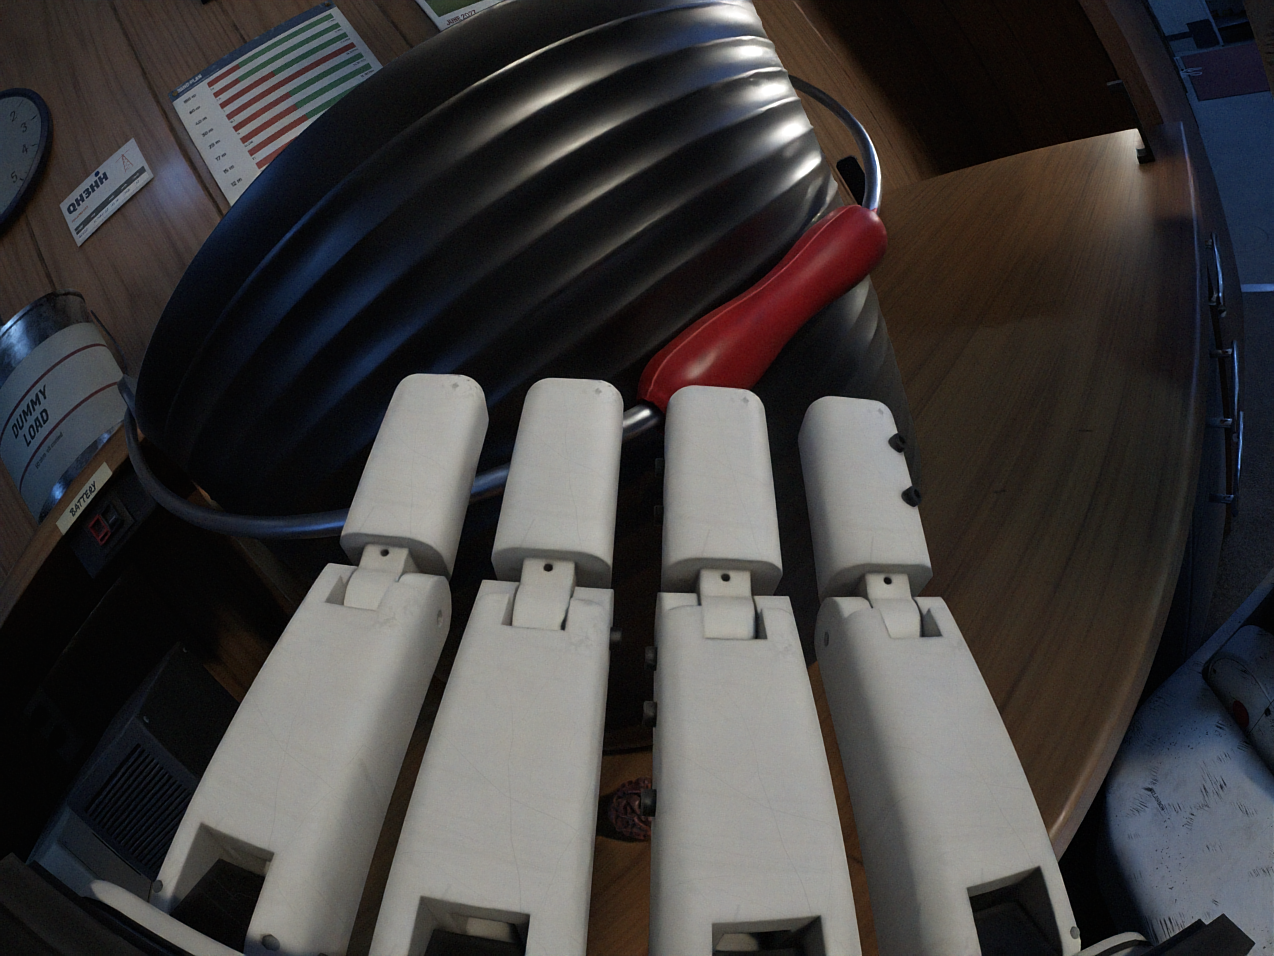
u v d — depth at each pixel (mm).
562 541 69
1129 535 161
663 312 147
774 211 161
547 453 77
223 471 157
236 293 119
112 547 284
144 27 465
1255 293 919
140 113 503
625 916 167
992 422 264
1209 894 179
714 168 145
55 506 250
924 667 55
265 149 609
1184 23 3420
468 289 129
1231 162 1355
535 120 120
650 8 126
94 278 511
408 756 331
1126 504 171
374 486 73
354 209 115
